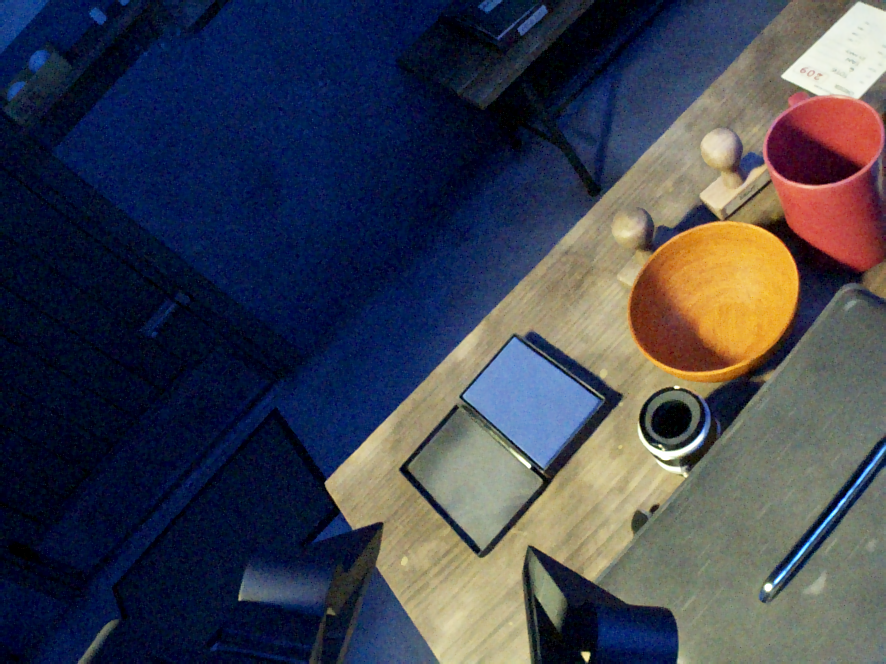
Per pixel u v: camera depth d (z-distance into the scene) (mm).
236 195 1950
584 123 2165
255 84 1835
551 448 589
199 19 1695
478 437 645
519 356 649
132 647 153
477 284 2068
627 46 2236
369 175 2109
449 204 2283
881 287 524
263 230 2034
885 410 404
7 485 2016
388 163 2119
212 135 1844
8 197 1670
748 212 616
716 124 679
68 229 1778
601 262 671
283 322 2200
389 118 2055
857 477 388
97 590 2255
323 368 2216
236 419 2282
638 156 1998
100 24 1540
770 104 658
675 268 586
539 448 595
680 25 2165
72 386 1983
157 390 2117
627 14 2257
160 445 2192
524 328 679
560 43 2196
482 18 1816
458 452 647
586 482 575
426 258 2222
